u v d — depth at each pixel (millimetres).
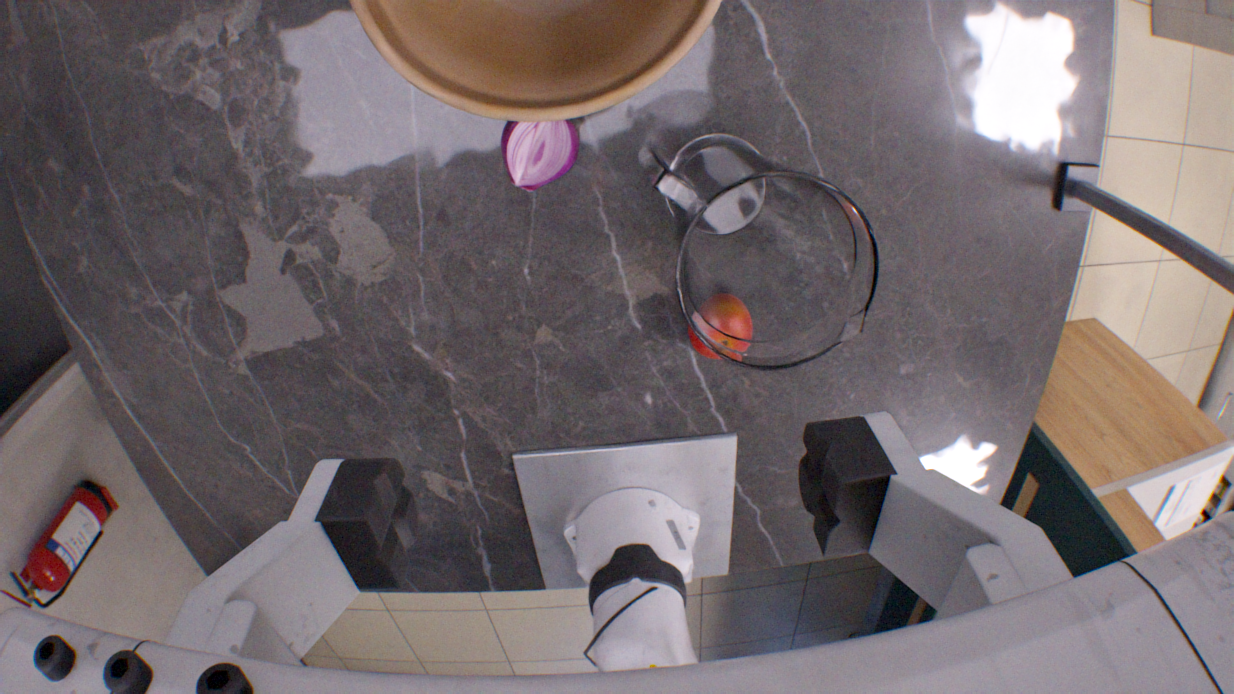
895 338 676
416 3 421
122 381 675
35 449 1268
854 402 722
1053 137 547
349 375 679
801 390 709
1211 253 376
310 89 512
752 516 819
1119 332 1739
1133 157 1403
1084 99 522
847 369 696
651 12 440
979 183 578
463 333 655
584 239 605
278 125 527
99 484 1537
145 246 580
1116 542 949
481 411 709
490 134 547
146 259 588
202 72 490
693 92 532
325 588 85
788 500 806
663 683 51
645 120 545
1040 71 510
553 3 479
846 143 558
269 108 517
